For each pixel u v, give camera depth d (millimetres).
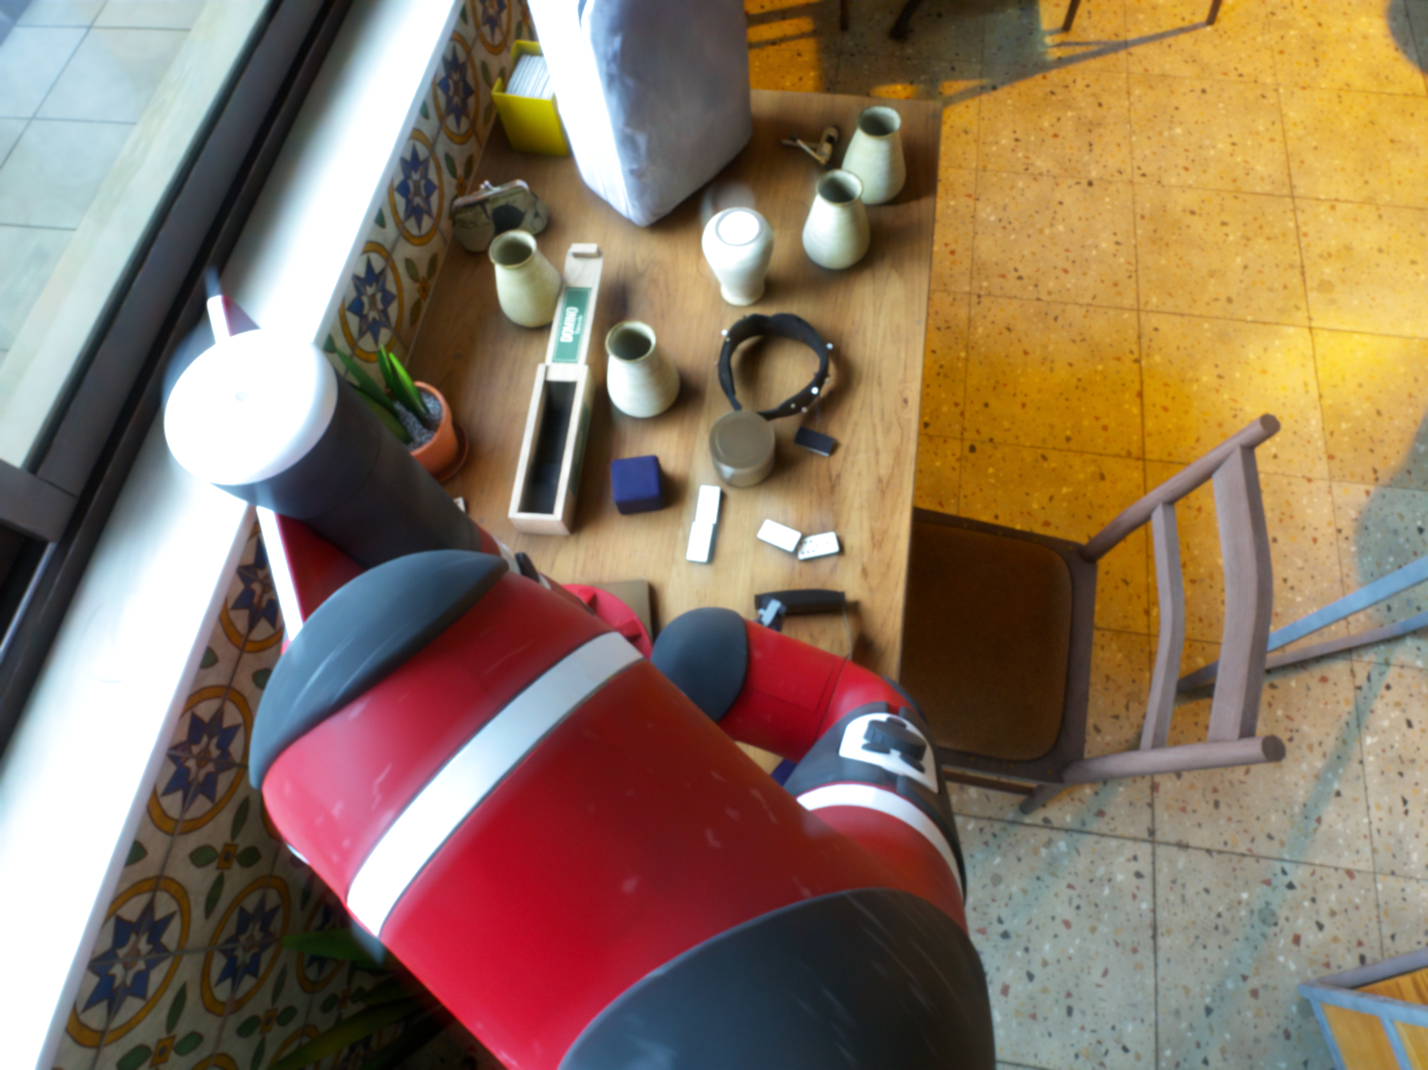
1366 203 2074
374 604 210
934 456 1870
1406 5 2334
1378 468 1802
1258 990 1444
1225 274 2014
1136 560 1754
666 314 1151
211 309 475
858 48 2371
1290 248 2033
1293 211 2076
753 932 190
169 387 937
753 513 1031
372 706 201
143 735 786
